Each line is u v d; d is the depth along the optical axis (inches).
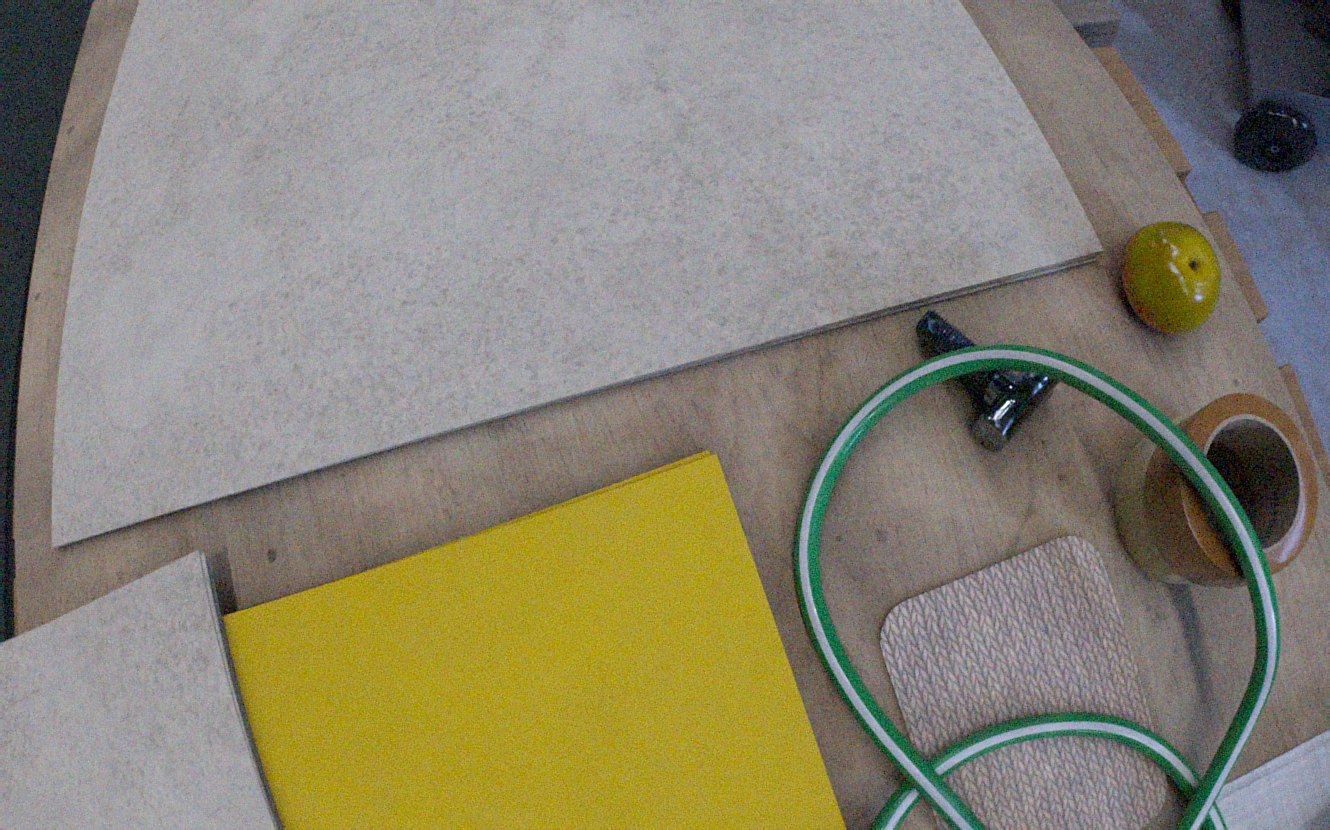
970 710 16.12
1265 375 17.42
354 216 22.58
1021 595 16.77
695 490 17.72
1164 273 16.67
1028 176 19.86
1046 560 16.93
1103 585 16.49
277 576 19.61
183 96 26.68
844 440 17.93
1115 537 16.92
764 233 20.34
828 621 16.77
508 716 16.61
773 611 17.67
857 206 20.23
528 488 19.43
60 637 18.30
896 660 16.77
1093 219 19.61
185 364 21.95
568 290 20.60
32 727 17.44
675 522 17.55
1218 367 17.74
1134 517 15.98
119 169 26.05
